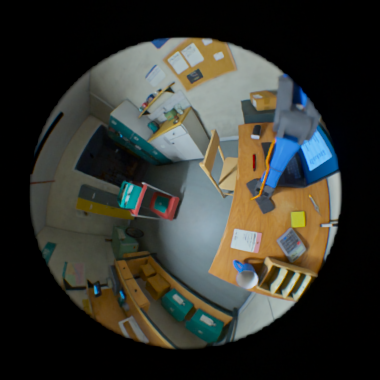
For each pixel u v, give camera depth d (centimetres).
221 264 35.3
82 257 81.5
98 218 181.1
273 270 19.2
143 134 136.7
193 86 64.3
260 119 43.3
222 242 39.9
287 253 18.0
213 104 84.4
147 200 236.4
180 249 128.2
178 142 128.8
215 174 136.9
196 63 34.5
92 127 123.5
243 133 51.1
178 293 78.5
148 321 25.0
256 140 43.6
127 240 146.3
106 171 485.1
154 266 122.3
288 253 17.6
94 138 232.2
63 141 66.9
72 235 104.5
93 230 166.6
